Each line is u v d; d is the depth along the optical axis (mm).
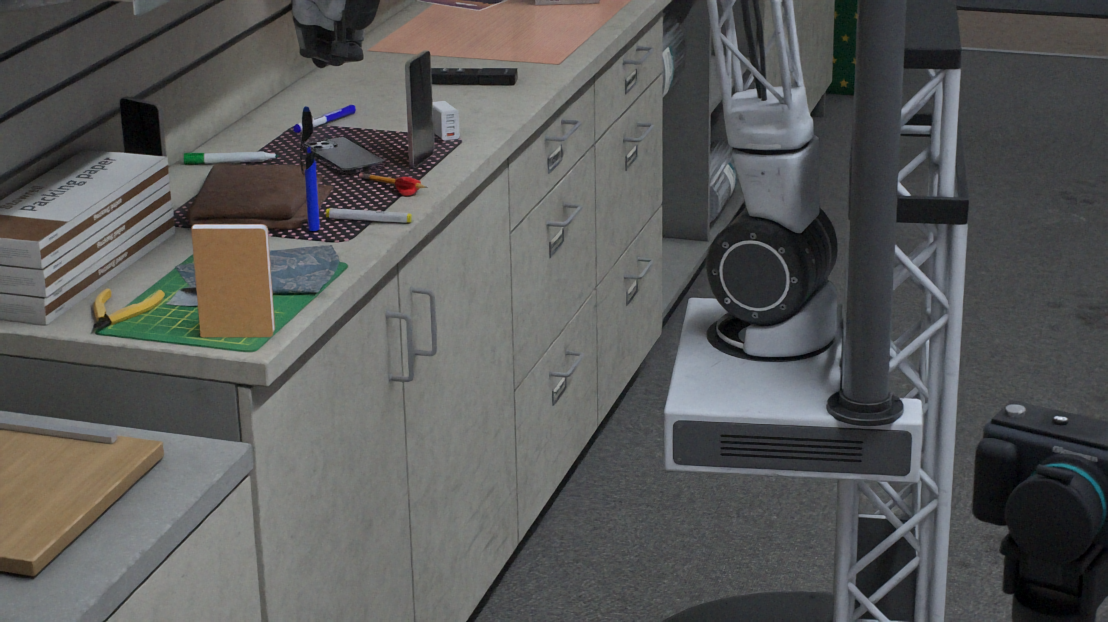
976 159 5835
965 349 4642
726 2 2560
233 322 2568
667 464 2497
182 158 3228
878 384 2428
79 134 2938
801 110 2539
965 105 6298
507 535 3583
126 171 2829
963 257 2423
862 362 2417
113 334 2591
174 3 3153
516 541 3636
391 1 3976
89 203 2713
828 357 2603
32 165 2818
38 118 2819
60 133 2877
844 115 6230
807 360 2596
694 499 4016
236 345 2553
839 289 4977
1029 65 6676
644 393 4462
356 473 2893
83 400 2616
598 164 3894
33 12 2782
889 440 2442
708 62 4792
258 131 3346
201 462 2269
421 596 3197
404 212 2985
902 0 2265
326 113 3375
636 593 3696
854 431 2444
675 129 4876
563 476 3876
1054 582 1437
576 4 4043
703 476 4104
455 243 3186
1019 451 1473
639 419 4345
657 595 3689
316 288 2700
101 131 2983
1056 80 6519
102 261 2743
